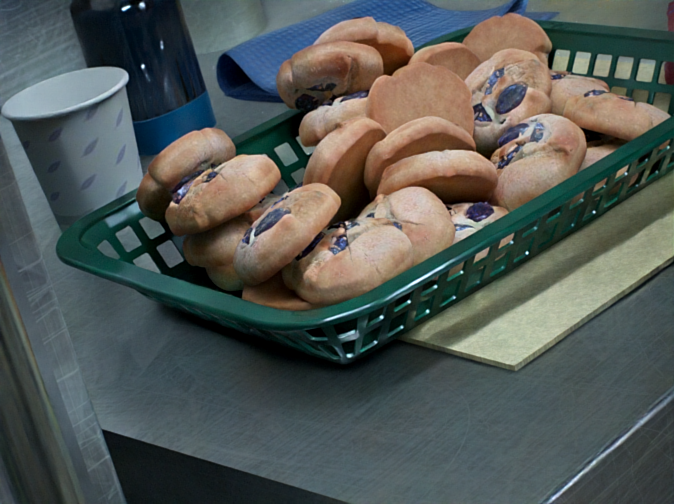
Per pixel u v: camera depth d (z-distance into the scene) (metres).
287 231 0.783
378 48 0.960
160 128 1.111
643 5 1.151
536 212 0.786
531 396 0.730
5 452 0.533
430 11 1.230
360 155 0.882
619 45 0.973
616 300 0.786
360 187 0.900
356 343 0.776
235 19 1.292
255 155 0.880
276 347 0.830
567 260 0.829
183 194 0.871
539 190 0.860
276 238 0.784
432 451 0.710
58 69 1.316
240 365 0.823
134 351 0.865
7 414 0.526
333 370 0.795
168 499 0.787
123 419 0.802
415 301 0.785
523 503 0.660
